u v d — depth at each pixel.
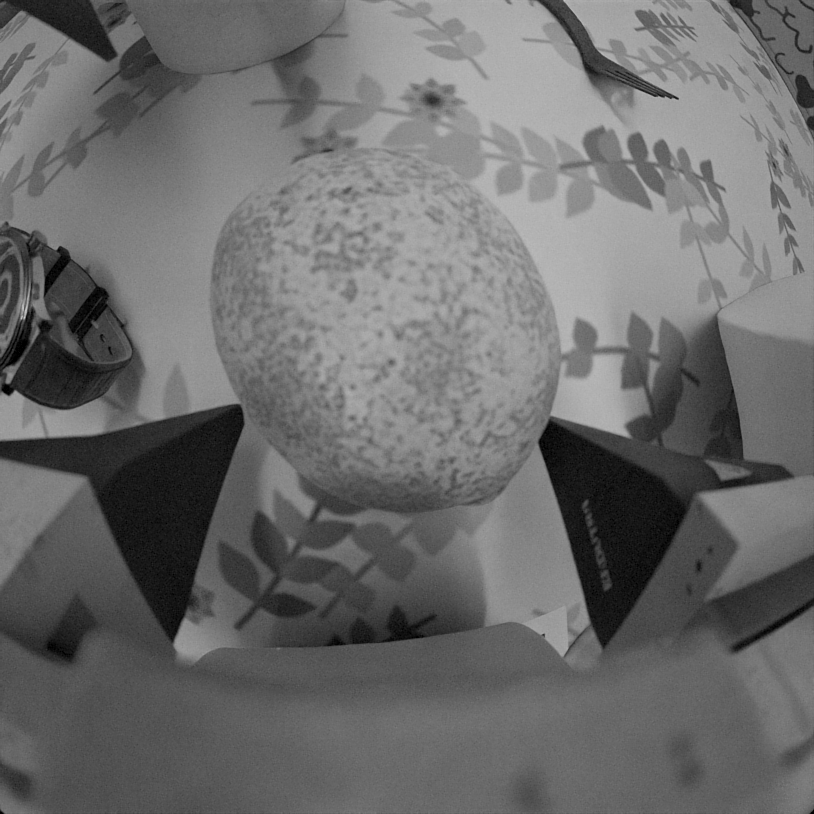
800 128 0.159
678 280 0.144
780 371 0.070
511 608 0.145
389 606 0.138
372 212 0.058
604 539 0.065
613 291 0.140
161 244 0.117
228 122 0.115
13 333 0.059
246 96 0.115
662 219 0.141
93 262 0.113
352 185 0.060
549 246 0.135
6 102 0.086
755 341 0.083
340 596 0.136
